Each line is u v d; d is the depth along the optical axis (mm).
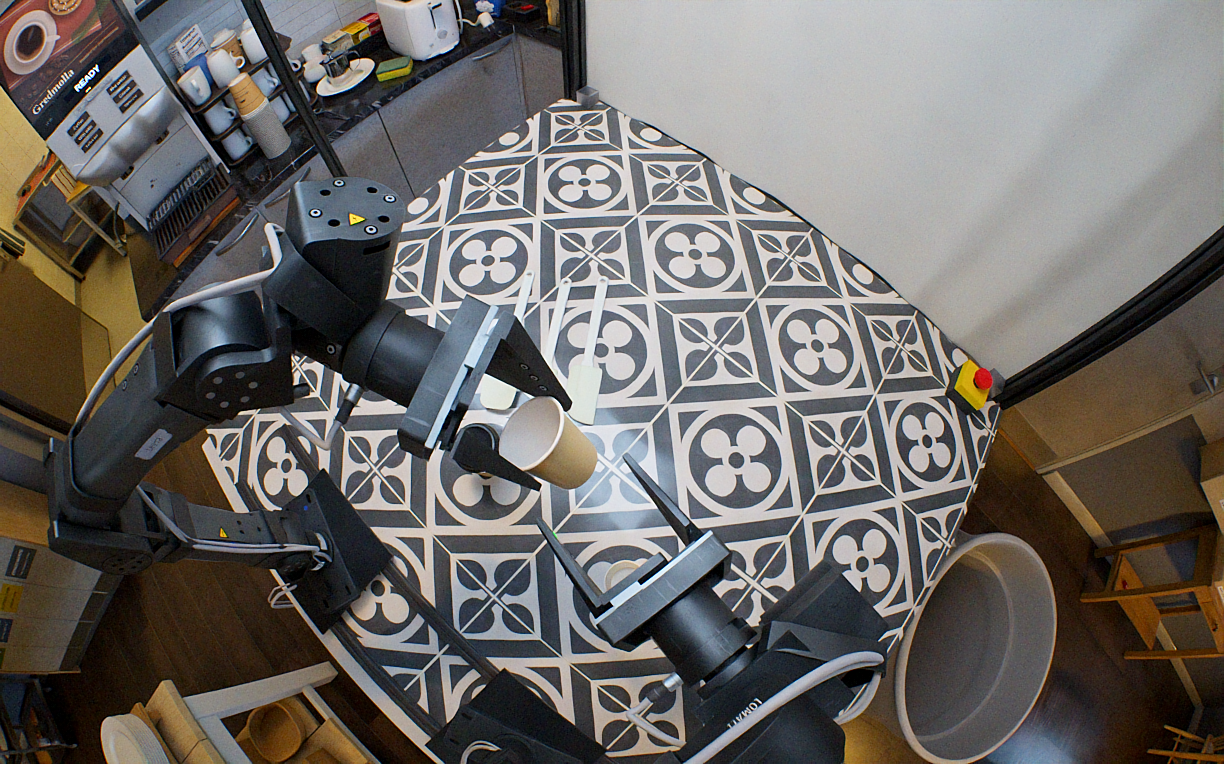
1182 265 274
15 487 666
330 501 612
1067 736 1012
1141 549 1051
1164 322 692
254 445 661
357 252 205
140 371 181
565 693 553
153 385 176
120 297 1755
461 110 1215
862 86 553
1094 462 1211
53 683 824
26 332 881
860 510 654
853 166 681
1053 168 398
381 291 245
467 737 491
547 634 584
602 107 968
